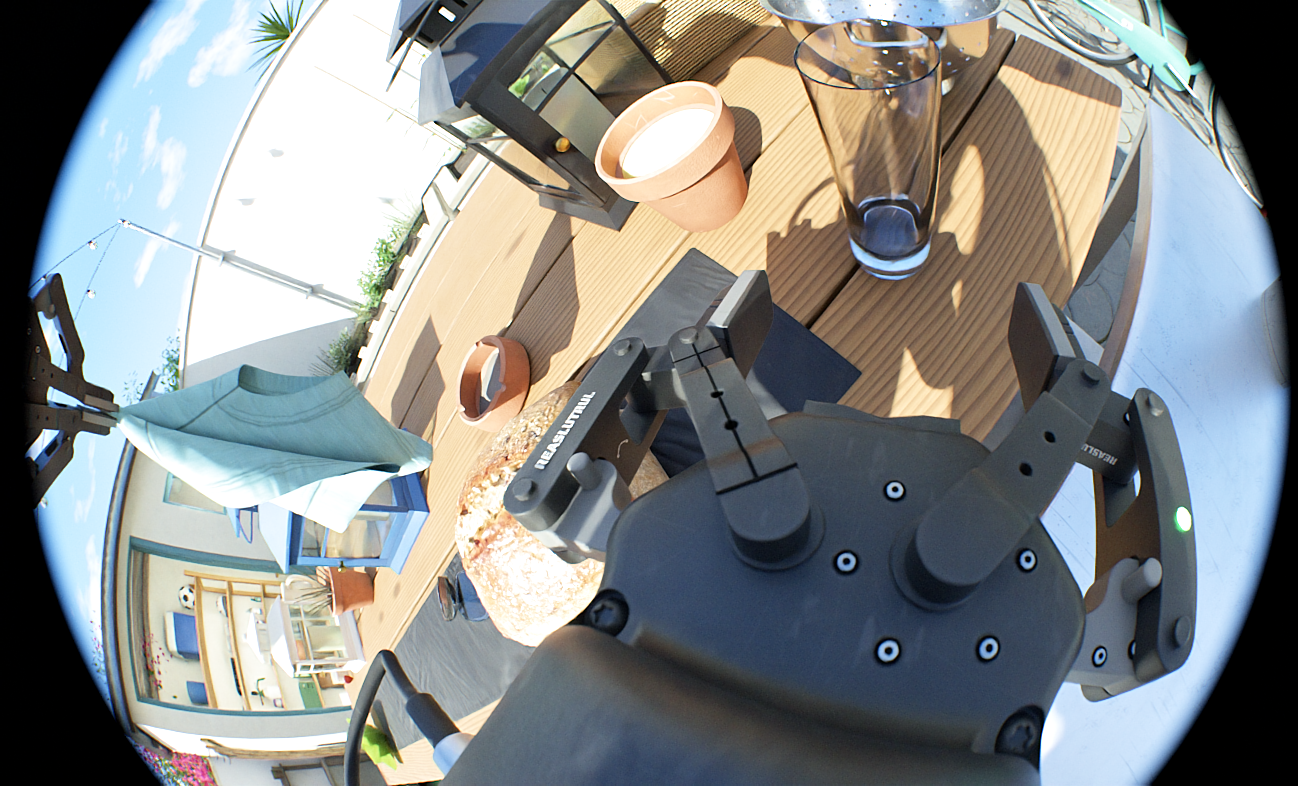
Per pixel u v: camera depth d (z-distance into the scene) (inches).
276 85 32.74
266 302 60.28
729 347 4.08
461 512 9.43
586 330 14.12
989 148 7.13
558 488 2.96
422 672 16.48
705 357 3.53
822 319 9.45
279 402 6.43
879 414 8.16
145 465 30.86
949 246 7.76
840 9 8.92
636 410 4.43
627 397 4.34
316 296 68.92
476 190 25.12
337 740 40.49
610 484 3.11
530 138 10.29
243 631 58.26
